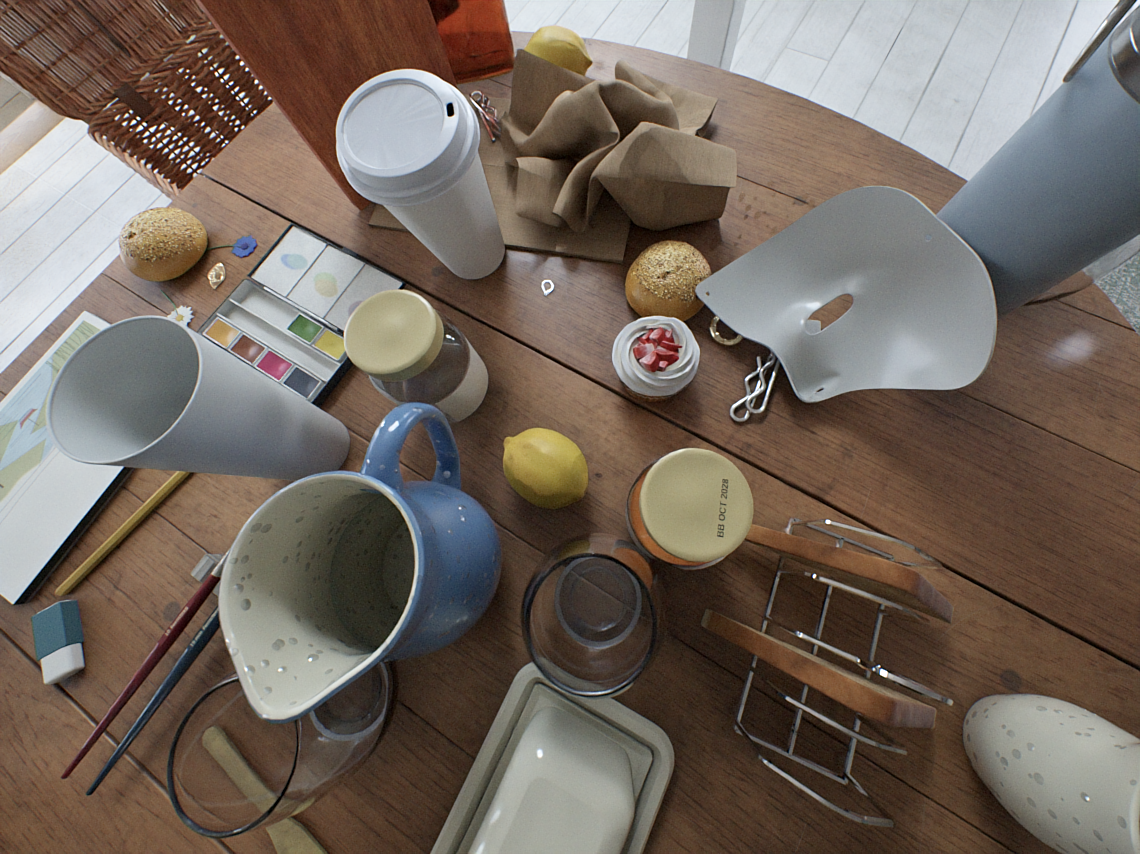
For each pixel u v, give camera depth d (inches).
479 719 11.74
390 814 11.23
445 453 11.39
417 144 10.48
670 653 11.94
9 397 15.15
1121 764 7.88
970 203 9.87
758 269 13.89
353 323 10.74
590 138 15.16
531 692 11.50
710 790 10.98
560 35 16.55
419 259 16.28
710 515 8.91
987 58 55.59
